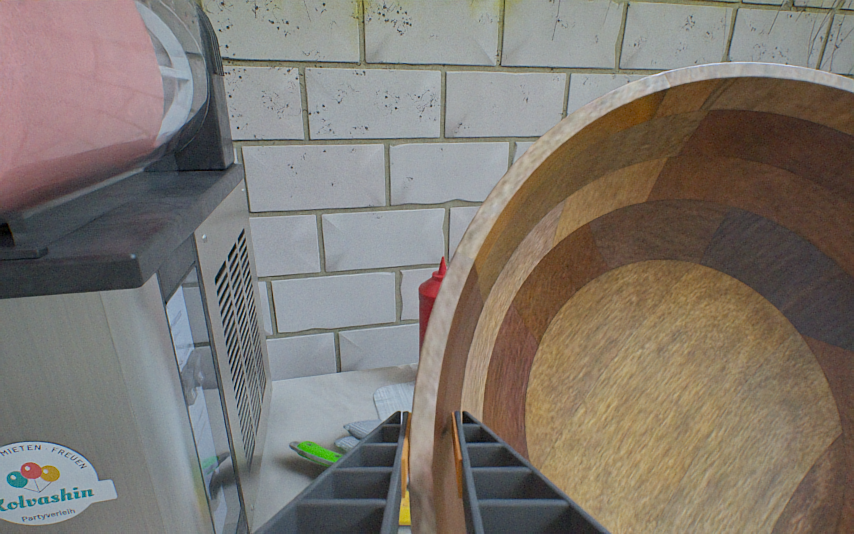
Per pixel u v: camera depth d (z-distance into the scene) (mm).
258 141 746
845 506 220
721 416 239
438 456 137
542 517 92
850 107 186
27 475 278
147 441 289
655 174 214
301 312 866
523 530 92
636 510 220
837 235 224
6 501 280
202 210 387
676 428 234
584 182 196
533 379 219
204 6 663
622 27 825
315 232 819
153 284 273
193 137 514
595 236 225
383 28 730
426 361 134
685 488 227
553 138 158
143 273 255
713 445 234
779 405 240
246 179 760
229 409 437
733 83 179
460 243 144
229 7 671
